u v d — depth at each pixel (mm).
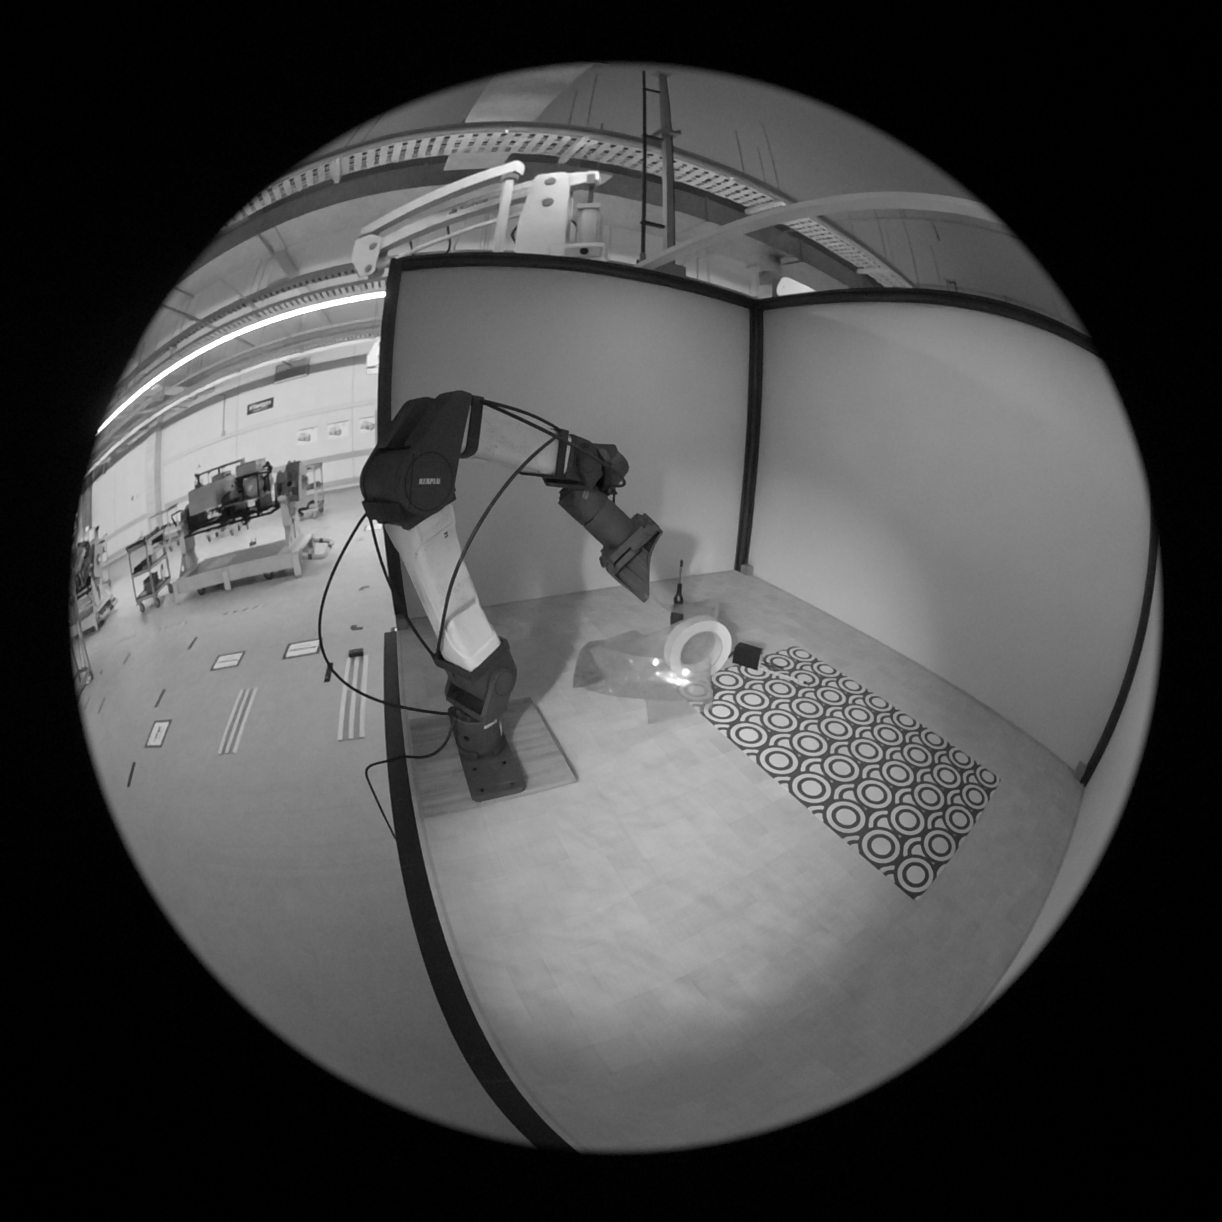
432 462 365
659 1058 204
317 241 2934
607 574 1164
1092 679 379
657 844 455
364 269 1862
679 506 1182
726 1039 218
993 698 637
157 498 6163
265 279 2912
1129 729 179
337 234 3020
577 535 1085
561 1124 110
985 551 634
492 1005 251
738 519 1289
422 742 578
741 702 712
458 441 382
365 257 1817
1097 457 297
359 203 1886
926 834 409
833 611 1051
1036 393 408
